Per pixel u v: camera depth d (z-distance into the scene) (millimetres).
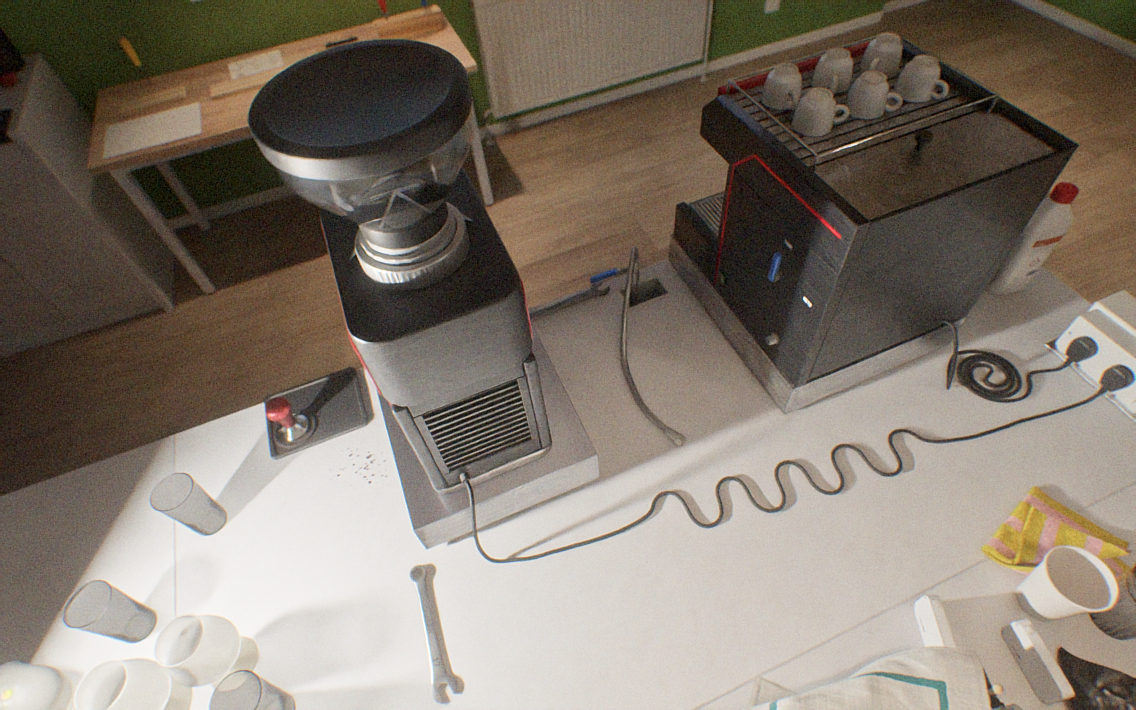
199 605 1035
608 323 1354
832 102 929
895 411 1173
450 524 1016
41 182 2165
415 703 924
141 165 2281
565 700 913
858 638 938
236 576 1061
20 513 1163
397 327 704
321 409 1258
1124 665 894
